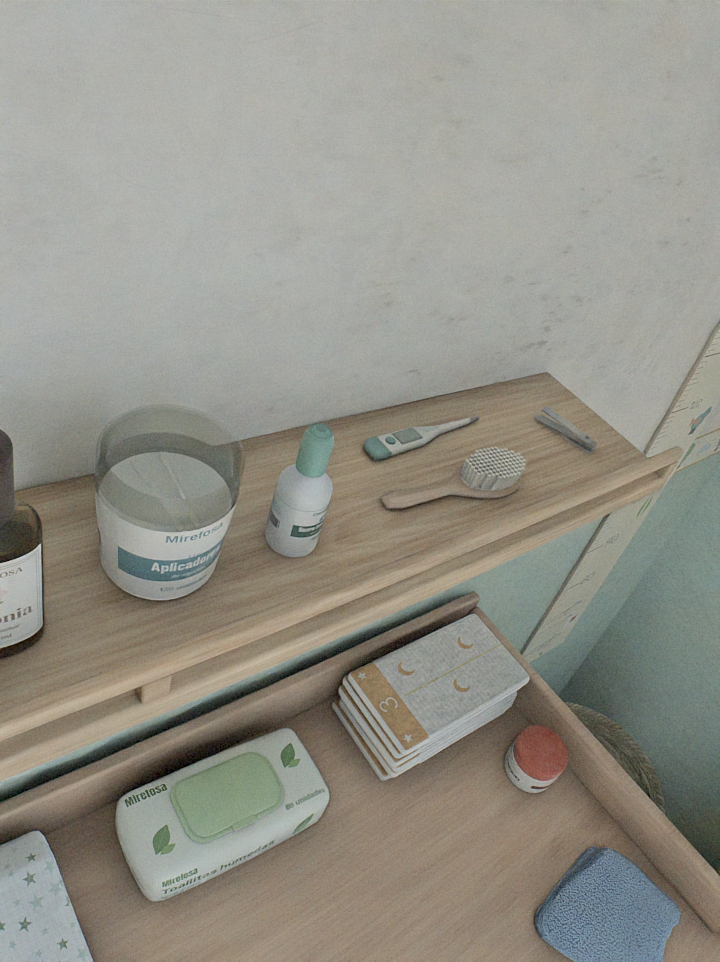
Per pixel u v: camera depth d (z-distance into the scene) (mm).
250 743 748
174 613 412
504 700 904
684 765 1695
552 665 1680
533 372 765
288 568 465
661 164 674
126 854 646
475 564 522
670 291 853
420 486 568
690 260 837
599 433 713
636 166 651
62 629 380
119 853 674
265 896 686
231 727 766
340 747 840
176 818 662
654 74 584
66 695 323
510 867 784
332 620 444
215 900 669
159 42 335
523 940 724
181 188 392
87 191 359
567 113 549
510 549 546
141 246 398
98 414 450
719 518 1528
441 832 794
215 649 372
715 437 1360
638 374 943
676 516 1544
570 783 892
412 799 815
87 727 345
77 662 369
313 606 411
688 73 612
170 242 409
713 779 1640
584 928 732
